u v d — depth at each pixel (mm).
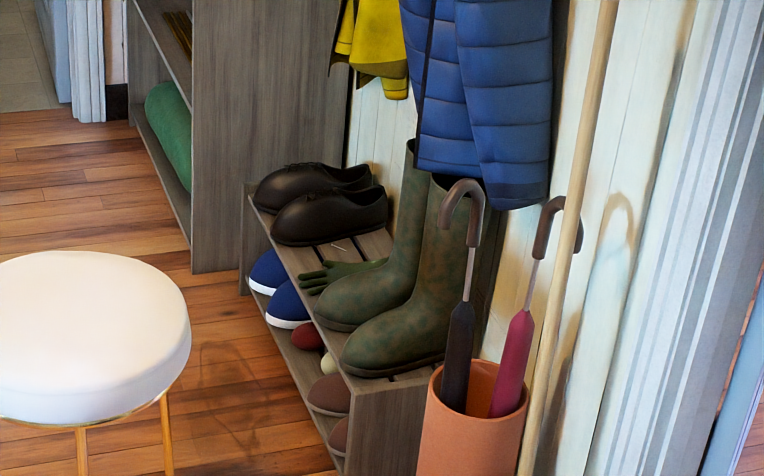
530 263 2293
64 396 1699
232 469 2642
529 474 2081
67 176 3616
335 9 2943
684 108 1774
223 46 2907
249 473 2635
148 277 1896
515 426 2173
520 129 2079
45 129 3845
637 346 1937
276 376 2910
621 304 2005
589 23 1992
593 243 2066
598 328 2085
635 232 1939
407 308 2434
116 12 3746
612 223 2000
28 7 4624
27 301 1817
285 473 2642
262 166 3119
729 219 1742
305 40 2963
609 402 2080
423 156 2288
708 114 1694
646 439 1969
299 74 3009
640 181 1907
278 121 3062
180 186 3452
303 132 3102
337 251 2813
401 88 2744
